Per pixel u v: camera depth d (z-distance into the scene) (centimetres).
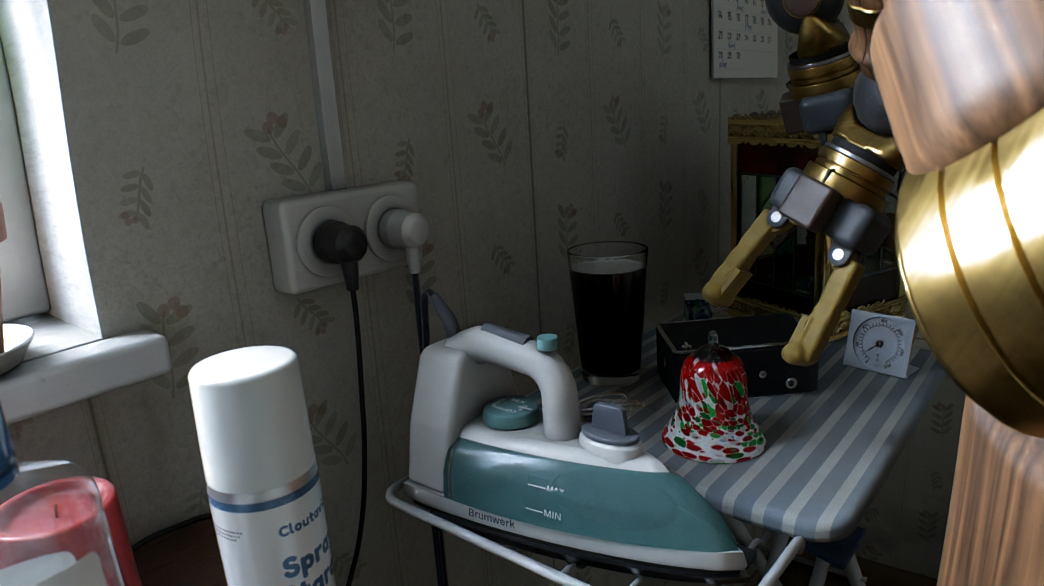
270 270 61.5
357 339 61.9
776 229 60.5
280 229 58.8
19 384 43.7
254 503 30.9
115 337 51.3
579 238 96.6
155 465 55.5
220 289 58.2
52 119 48.9
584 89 93.4
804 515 52.4
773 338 72.9
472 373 56.9
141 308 53.4
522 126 84.7
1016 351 18.3
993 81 18.1
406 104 70.8
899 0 21.2
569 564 51.3
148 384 54.4
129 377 49.5
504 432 55.0
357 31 65.3
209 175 56.3
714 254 129.9
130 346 49.5
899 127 22.3
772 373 72.0
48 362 46.3
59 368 45.7
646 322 113.6
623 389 77.3
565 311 96.1
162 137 53.0
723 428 61.0
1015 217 17.5
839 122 57.0
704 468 60.0
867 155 53.7
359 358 62.3
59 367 45.8
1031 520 30.3
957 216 19.3
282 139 60.9
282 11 59.3
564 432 52.8
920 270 20.4
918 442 154.7
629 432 50.9
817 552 60.5
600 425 51.6
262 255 60.7
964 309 19.2
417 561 79.8
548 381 52.3
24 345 45.0
